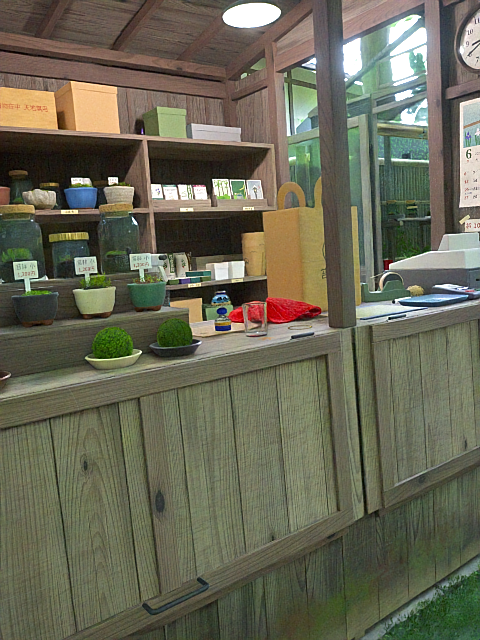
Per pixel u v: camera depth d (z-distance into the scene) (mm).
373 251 4181
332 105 1297
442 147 2311
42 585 939
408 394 1500
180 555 1096
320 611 1375
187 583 1095
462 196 2320
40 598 938
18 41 2707
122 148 2821
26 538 922
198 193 2916
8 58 2695
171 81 3215
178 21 2927
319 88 1320
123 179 2864
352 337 1382
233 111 3448
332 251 1355
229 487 1161
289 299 1642
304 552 1302
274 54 3056
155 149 2909
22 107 2471
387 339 1427
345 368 1355
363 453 1406
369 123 4056
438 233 2377
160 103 3216
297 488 1273
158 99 3208
